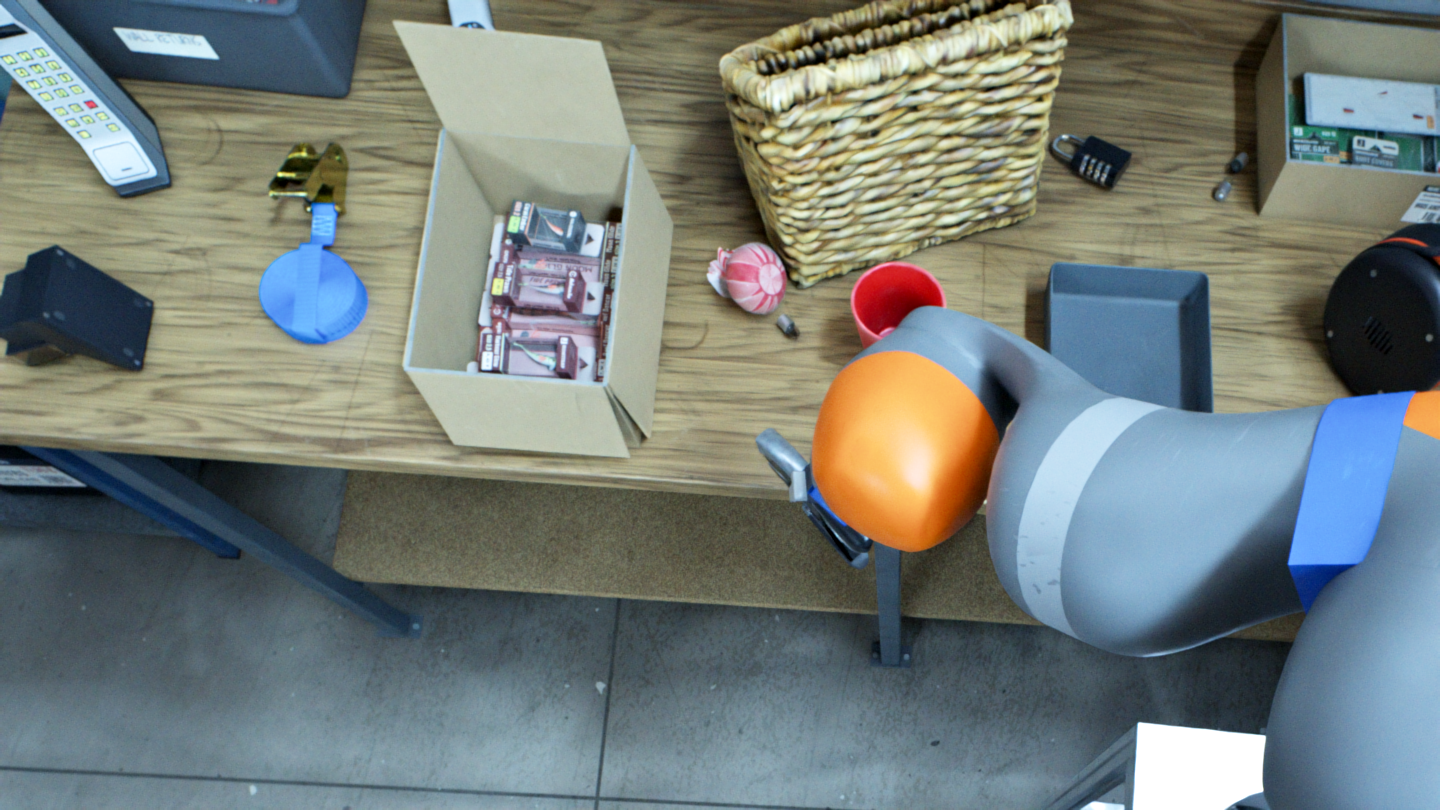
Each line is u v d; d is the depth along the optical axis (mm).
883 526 573
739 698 1860
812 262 1042
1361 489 374
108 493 1569
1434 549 340
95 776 1754
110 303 978
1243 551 417
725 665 1870
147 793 1755
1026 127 973
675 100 1115
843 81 838
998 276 1104
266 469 1875
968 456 559
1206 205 1140
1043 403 480
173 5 971
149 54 1034
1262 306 1122
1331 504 380
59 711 1769
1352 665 348
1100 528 436
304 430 1015
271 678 1806
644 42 1126
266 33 999
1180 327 1106
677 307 1069
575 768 1815
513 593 1866
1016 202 1070
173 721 1780
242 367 1023
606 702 1841
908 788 1852
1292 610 461
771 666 1876
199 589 1826
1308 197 1109
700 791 1824
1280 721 375
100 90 967
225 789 1765
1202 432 421
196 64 1044
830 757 1853
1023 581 487
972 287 1099
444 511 1659
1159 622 452
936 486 549
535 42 866
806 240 1006
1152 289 1090
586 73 893
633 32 1127
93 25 1000
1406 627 336
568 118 938
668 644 1869
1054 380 501
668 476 1034
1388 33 1109
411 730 1807
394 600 1848
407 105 1090
